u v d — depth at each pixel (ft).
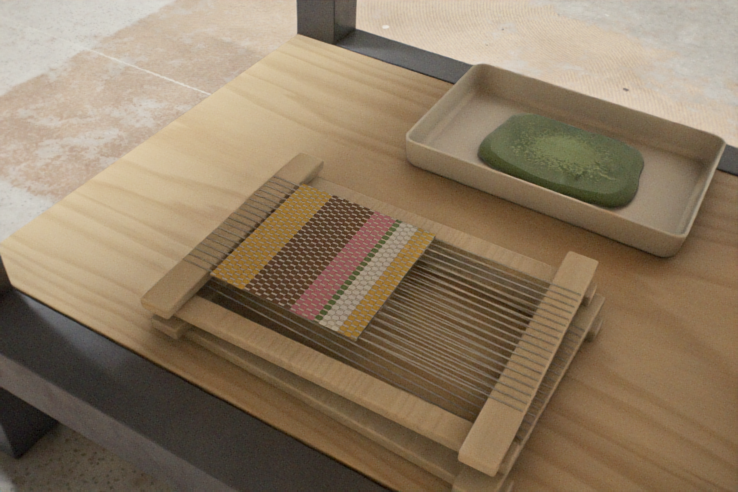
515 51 4.844
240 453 1.921
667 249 2.468
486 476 1.815
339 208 2.360
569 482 1.903
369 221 2.322
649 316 2.323
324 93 3.151
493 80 3.171
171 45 4.709
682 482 1.917
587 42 4.972
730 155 2.957
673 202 2.709
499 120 3.039
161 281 2.119
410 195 2.694
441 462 1.882
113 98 4.257
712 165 2.789
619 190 2.680
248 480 1.868
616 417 2.050
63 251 2.415
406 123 3.019
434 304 2.320
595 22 5.183
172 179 2.701
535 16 5.208
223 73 4.499
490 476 1.815
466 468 1.828
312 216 2.328
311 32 3.474
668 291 2.404
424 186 2.734
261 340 2.034
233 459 1.908
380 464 1.916
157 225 2.523
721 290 2.418
